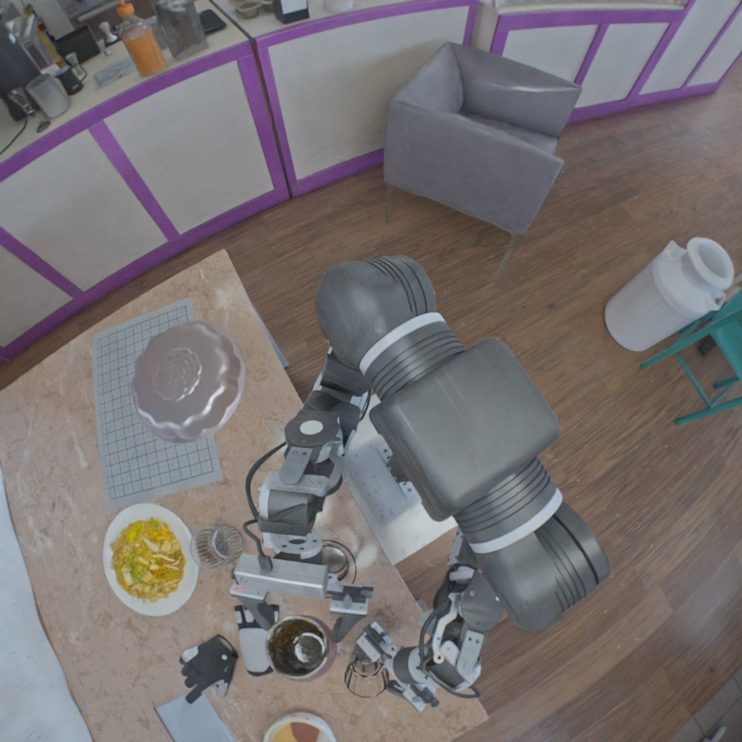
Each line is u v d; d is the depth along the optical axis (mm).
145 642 591
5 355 1597
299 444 396
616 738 1050
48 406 749
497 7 1211
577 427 1494
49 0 2020
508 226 1440
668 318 1265
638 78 1942
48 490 685
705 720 1022
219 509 680
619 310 1510
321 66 1269
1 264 1207
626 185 1964
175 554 627
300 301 1698
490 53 1279
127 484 691
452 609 404
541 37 1399
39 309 1539
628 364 1580
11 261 1231
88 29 1034
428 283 353
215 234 1841
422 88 1195
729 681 1075
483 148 1150
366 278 321
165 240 1703
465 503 254
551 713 1115
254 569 318
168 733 527
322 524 672
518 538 265
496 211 1396
